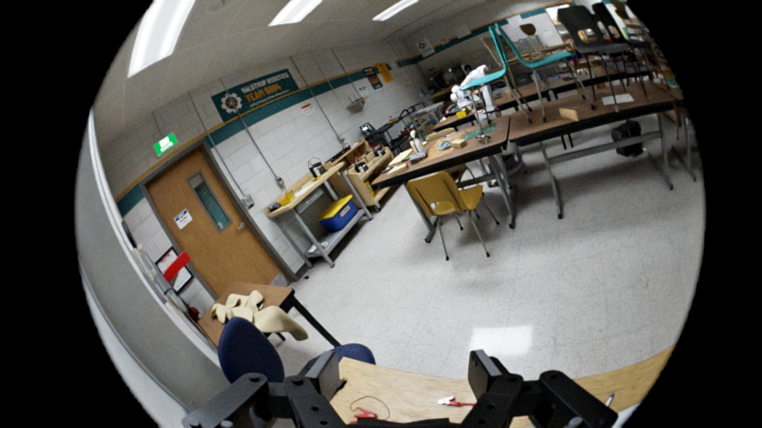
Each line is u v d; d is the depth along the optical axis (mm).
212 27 1548
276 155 3381
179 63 1651
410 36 7029
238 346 860
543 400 74
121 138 1584
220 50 2093
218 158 2705
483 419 57
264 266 3070
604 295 1042
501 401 65
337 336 1983
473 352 124
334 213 3354
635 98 1052
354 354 1098
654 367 182
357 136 4728
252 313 1257
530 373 979
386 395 551
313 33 3362
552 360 963
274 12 2073
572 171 2170
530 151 3035
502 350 1198
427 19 5686
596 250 1322
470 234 2295
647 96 892
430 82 7718
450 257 2171
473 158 1836
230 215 2839
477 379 109
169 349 632
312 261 3524
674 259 748
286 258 3229
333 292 2621
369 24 4277
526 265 1625
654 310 690
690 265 573
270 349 1073
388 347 1643
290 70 3750
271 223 3162
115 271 517
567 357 919
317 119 4060
